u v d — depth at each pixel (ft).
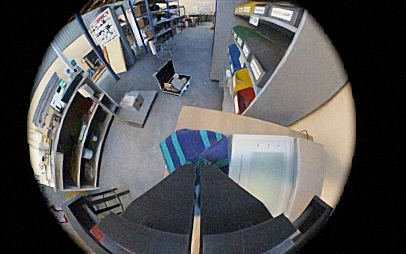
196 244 0.344
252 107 0.960
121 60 5.219
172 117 4.075
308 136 0.587
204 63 5.522
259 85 0.800
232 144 0.527
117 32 2.970
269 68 0.878
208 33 9.121
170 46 5.726
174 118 4.052
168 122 3.997
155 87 4.844
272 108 0.842
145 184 3.069
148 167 3.332
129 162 3.404
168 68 4.022
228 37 2.263
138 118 3.861
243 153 0.474
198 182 0.234
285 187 0.271
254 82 0.863
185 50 6.514
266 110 0.917
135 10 2.261
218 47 2.822
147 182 3.103
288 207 0.179
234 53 2.139
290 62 0.298
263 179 0.361
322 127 0.403
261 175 0.377
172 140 0.622
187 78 4.684
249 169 0.423
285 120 0.936
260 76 0.727
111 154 3.533
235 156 0.487
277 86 0.556
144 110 3.995
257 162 0.417
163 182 0.185
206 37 8.146
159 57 6.302
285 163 0.329
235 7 0.847
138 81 5.238
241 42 1.144
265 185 0.341
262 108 0.912
